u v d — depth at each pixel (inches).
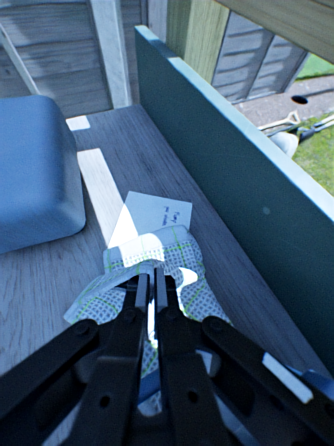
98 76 39.78
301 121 74.15
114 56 36.75
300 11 3.90
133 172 11.17
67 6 29.66
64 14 30.21
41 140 6.86
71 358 2.19
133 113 14.15
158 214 9.77
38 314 7.23
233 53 58.35
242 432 3.36
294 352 7.07
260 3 4.53
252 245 8.15
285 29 4.26
